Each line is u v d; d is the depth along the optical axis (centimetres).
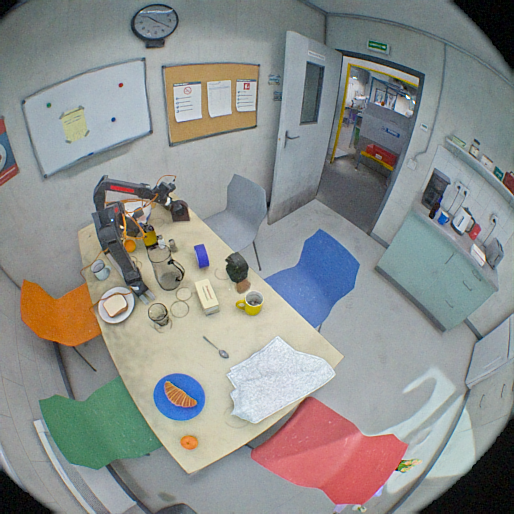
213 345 79.6
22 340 81.2
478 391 52.9
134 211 97.0
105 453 48.2
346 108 642.3
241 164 197.0
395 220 195.3
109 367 127.2
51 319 97.2
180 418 56.7
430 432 64.1
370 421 94.8
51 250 119.9
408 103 516.8
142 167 138.1
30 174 82.3
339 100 289.1
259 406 55.1
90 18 42.7
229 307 93.1
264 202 149.1
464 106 68.7
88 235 123.8
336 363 72.9
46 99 62.6
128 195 144.0
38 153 78.9
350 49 128.0
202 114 138.5
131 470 68.1
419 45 66.4
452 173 114.1
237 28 99.1
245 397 56.7
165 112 121.4
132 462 73.9
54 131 79.1
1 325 64.7
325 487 40.0
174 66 100.4
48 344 114.5
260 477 74.2
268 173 229.2
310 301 127.0
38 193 93.0
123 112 102.7
